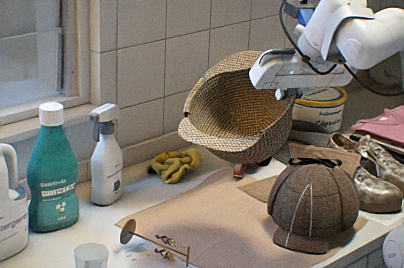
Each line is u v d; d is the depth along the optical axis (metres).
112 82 1.958
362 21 1.369
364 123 2.228
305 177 1.724
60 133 1.684
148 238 1.735
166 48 2.046
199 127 1.642
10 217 1.611
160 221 1.806
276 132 1.534
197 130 1.551
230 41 2.201
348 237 1.774
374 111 2.489
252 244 1.731
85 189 1.934
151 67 2.031
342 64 1.454
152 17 1.983
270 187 1.979
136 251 1.685
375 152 1.998
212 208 1.871
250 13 2.222
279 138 1.554
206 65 2.165
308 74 1.527
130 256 1.668
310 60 1.472
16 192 1.634
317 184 1.709
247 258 1.678
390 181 1.958
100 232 1.752
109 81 1.951
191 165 2.017
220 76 1.657
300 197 1.706
